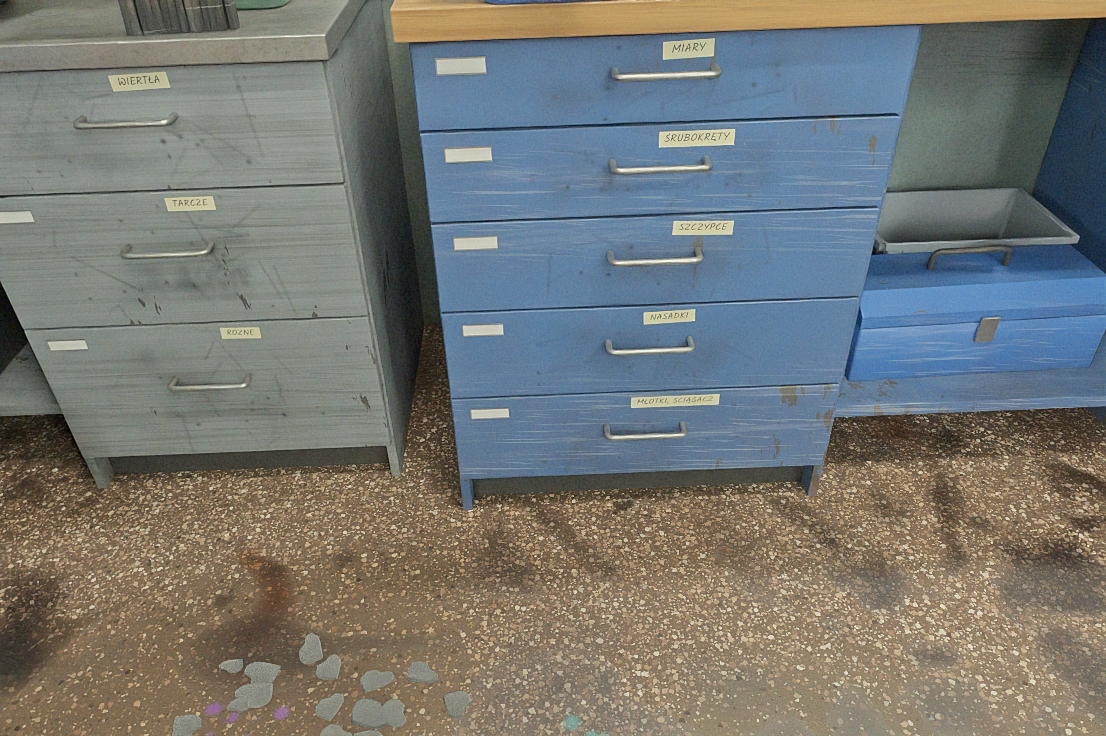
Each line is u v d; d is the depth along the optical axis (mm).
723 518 1535
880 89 1107
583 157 1149
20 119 1194
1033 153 1882
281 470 1672
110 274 1344
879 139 1147
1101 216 1695
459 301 1278
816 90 1105
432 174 1157
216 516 1574
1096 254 1714
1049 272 1509
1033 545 1464
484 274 1251
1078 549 1454
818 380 1389
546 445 1454
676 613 1368
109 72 1160
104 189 1260
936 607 1364
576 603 1389
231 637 1353
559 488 1598
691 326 1318
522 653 1314
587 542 1497
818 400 1414
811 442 1469
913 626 1335
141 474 1674
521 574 1442
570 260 1242
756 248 1240
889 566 1435
